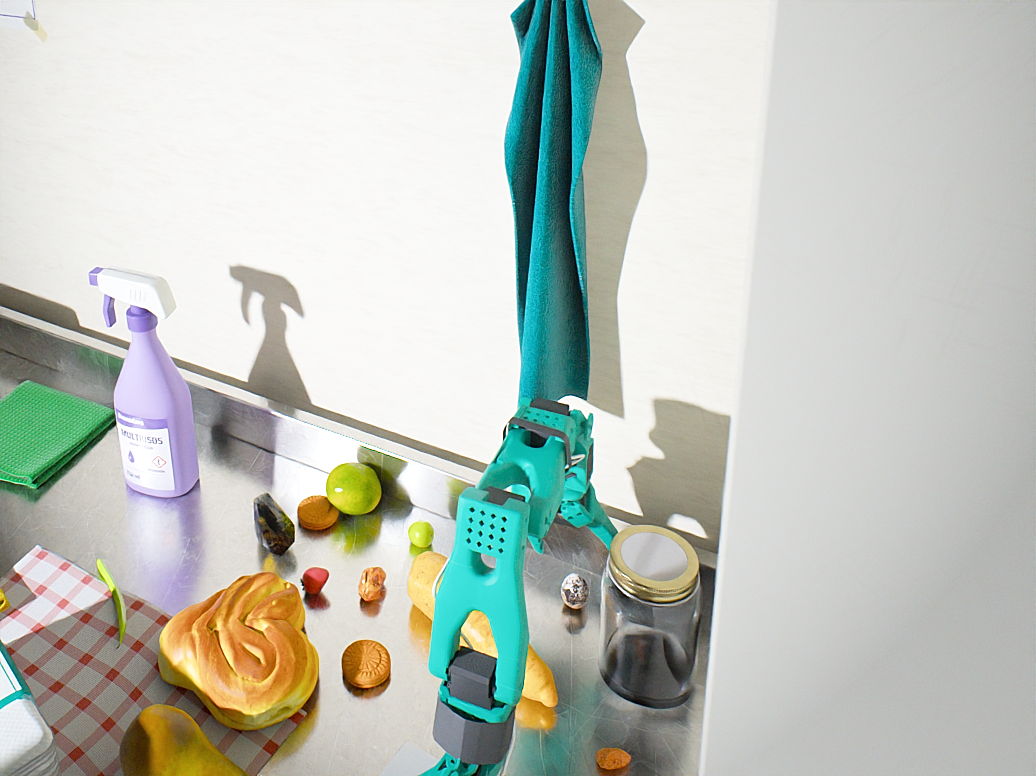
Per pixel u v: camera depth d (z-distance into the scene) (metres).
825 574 0.361
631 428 0.990
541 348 0.927
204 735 0.809
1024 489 0.316
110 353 1.307
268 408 1.181
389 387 1.141
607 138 0.911
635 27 0.867
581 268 0.923
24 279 1.448
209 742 0.805
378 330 1.124
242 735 0.850
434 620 0.746
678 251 0.908
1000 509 0.322
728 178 0.864
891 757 0.369
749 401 0.356
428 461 1.080
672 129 0.877
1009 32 0.281
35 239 1.406
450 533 1.060
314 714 0.867
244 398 1.201
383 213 1.071
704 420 0.946
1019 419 0.311
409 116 1.016
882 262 0.318
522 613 0.720
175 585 1.010
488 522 0.730
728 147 0.856
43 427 1.243
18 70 1.315
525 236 0.959
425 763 0.802
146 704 0.882
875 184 0.312
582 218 0.916
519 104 0.893
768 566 0.372
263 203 1.158
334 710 0.870
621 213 0.926
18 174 1.381
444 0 0.956
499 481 0.799
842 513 0.350
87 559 1.048
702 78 0.850
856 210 0.317
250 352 1.245
